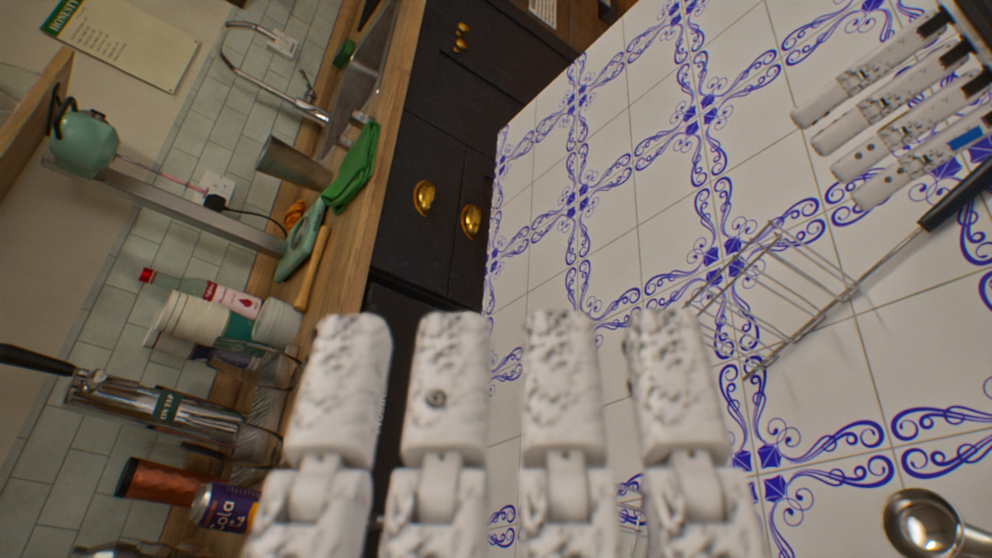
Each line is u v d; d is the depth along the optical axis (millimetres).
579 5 2321
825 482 477
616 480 648
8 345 1009
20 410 1267
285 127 1965
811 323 527
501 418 861
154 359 1453
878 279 503
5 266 1354
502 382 893
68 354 1352
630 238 781
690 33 843
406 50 1522
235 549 1065
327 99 2107
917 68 340
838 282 531
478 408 104
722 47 777
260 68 2001
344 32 2296
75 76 1624
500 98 1734
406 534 88
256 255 1719
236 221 1504
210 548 1195
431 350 112
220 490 925
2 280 1340
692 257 681
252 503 941
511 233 1042
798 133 627
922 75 340
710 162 715
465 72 1683
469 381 107
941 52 334
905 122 348
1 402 1253
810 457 493
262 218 1781
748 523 87
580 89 1037
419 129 1463
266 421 1121
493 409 885
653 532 92
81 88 1621
